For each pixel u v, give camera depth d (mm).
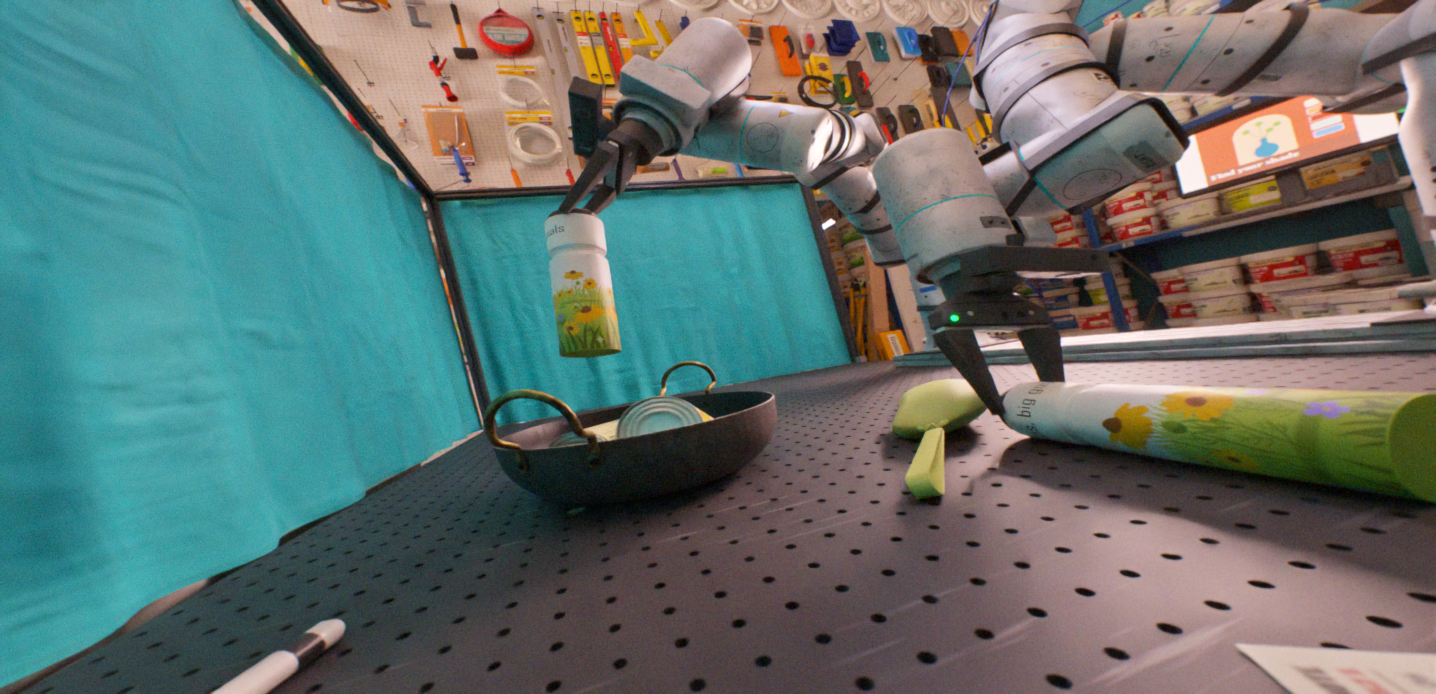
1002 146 477
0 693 255
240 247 498
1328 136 1532
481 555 309
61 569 261
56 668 281
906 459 373
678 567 244
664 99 478
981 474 311
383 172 1104
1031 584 180
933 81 3118
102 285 341
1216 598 156
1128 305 3694
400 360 846
